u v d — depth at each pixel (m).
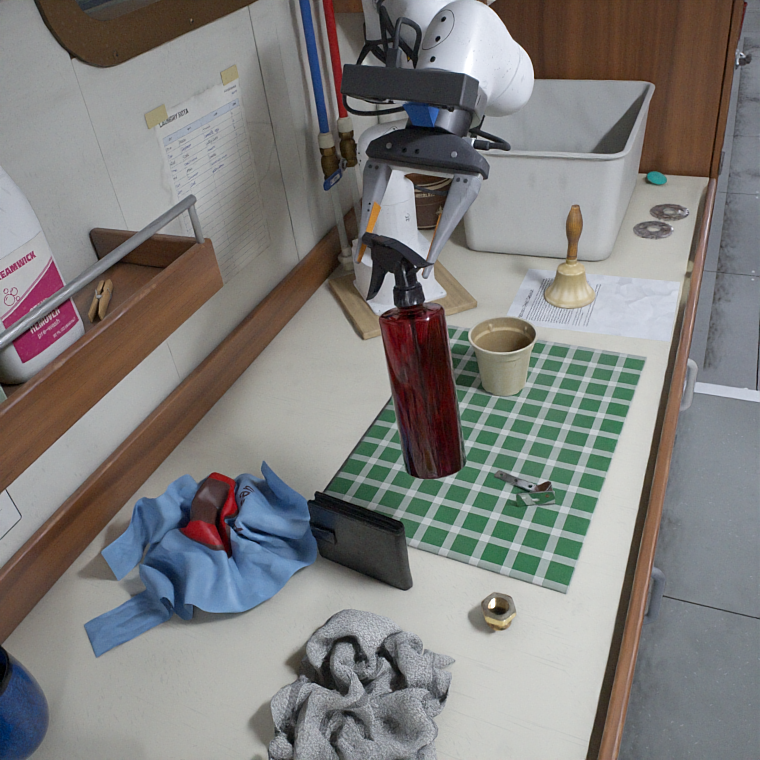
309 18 1.132
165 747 0.694
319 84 1.192
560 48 1.511
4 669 0.710
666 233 1.358
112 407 0.926
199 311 1.056
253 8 1.060
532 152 1.218
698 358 2.513
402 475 0.940
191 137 0.980
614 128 1.514
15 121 0.732
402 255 0.694
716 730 1.527
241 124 1.077
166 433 1.009
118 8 0.868
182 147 0.967
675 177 1.552
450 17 0.700
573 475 0.907
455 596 0.791
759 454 2.133
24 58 0.728
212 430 1.059
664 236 1.353
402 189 1.145
